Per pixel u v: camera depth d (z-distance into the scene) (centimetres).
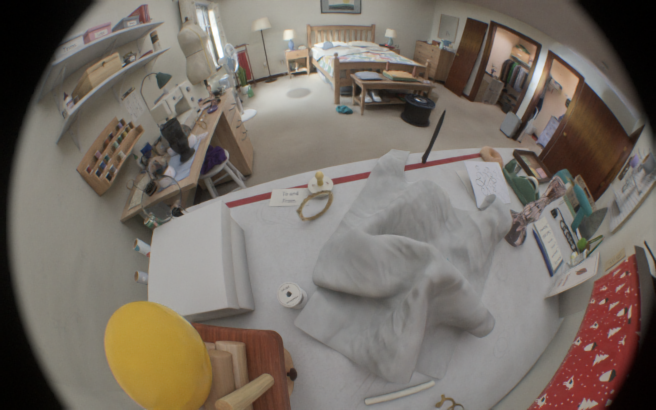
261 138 189.5
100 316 23.3
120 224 52.4
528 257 25.6
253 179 157.4
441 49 227.4
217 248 19.5
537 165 41.0
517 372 14.5
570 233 26.3
